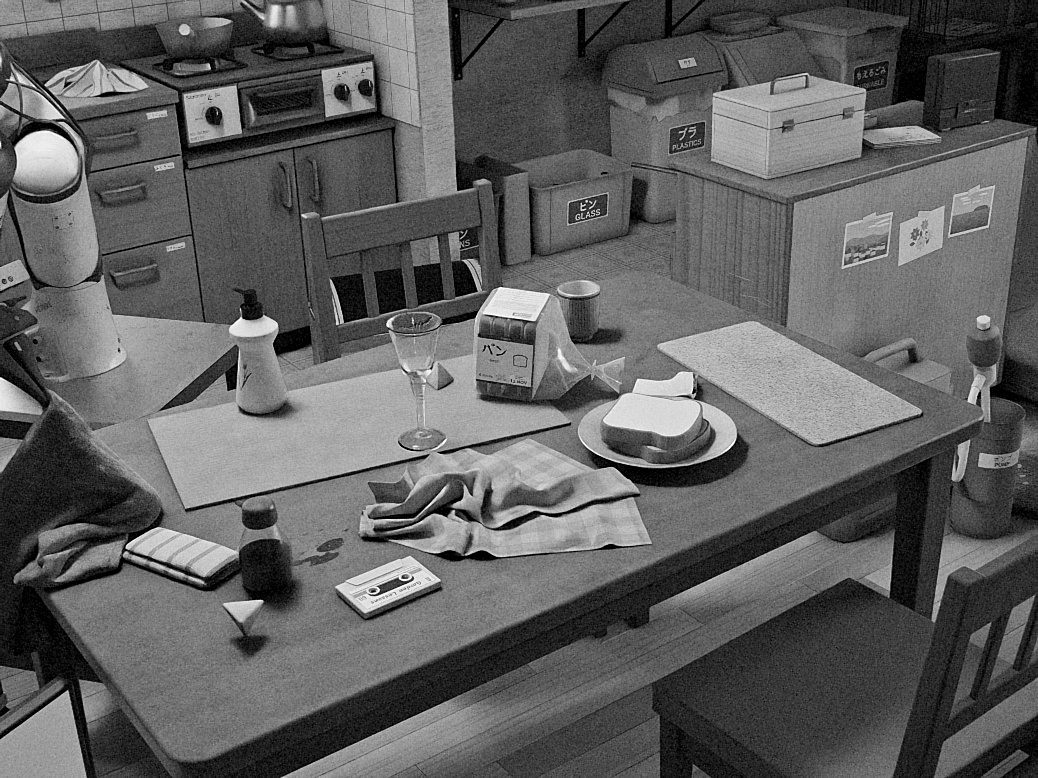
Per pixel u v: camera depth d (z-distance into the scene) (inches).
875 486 73.79
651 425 70.31
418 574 61.08
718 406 76.34
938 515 77.25
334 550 63.92
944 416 74.37
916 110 130.85
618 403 72.68
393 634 57.73
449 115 147.57
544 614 58.99
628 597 64.88
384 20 146.10
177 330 92.06
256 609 57.39
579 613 60.26
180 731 52.41
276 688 54.65
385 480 69.85
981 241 125.26
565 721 94.88
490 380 76.67
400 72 146.31
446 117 147.43
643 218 192.20
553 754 91.82
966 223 122.96
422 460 71.68
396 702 58.30
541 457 71.43
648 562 62.15
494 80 182.26
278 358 152.96
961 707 58.95
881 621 75.51
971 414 74.48
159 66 144.96
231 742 51.74
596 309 84.26
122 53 151.33
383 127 149.11
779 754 65.94
